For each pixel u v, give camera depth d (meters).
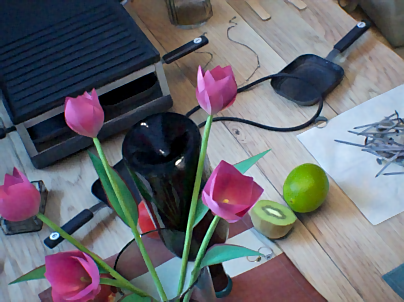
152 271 0.833
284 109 1.216
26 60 1.233
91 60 1.201
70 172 1.203
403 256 0.989
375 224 1.030
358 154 1.122
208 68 1.319
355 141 1.141
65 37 1.257
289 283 0.989
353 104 1.196
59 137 1.203
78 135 1.200
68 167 1.212
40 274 0.730
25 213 0.702
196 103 1.263
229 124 1.215
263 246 1.037
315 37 1.326
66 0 1.333
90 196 1.160
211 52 1.348
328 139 1.153
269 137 1.179
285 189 1.040
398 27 1.666
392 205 1.047
